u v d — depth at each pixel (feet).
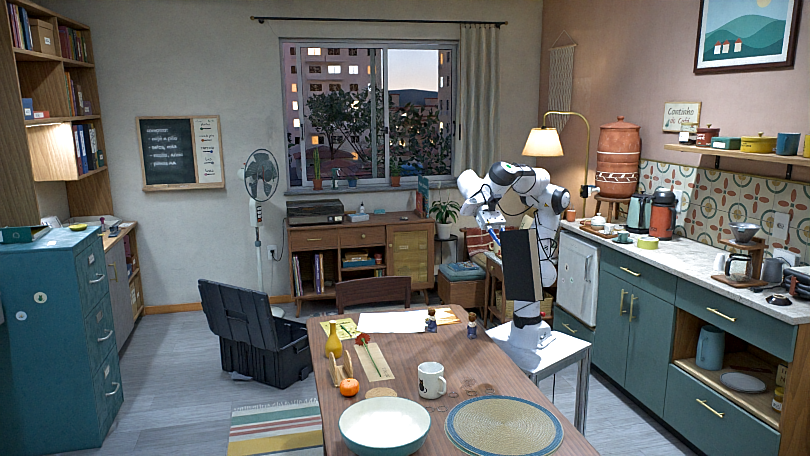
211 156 14.365
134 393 10.835
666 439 9.190
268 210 15.010
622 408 10.124
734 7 9.120
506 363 6.527
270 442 9.203
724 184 9.558
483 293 14.006
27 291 8.378
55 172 11.603
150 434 9.485
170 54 13.671
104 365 9.548
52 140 11.463
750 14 8.828
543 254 7.787
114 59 13.424
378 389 5.891
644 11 11.350
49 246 8.410
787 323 6.822
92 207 13.899
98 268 9.548
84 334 8.697
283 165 14.844
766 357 8.891
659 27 10.947
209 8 13.645
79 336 8.685
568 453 4.856
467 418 5.357
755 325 7.287
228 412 10.134
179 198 14.437
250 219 14.042
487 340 7.158
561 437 5.043
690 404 8.554
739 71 9.152
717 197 9.726
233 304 10.680
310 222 13.952
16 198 9.517
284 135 14.919
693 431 8.526
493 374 6.269
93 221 13.914
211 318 11.262
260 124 14.491
